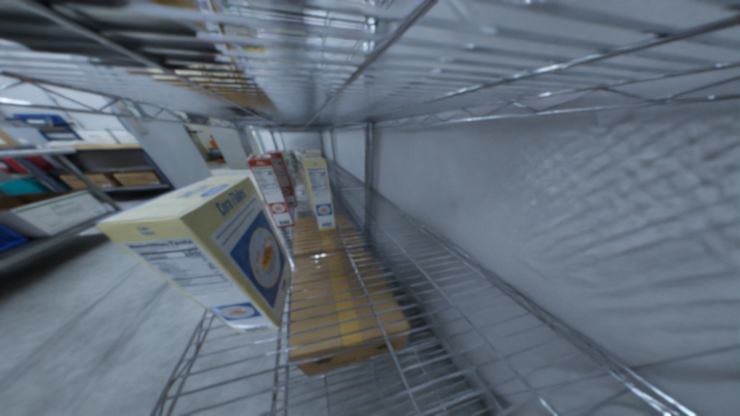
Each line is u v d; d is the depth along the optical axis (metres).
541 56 0.136
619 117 0.225
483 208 0.435
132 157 2.559
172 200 0.178
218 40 0.108
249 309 0.242
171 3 0.091
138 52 0.120
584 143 0.258
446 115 0.477
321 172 0.489
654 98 0.188
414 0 0.490
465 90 0.225
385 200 0.941
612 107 0.212
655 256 0.223
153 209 0.156
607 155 0.241
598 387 0.305
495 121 0.364
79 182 2.279
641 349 0.251
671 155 0.199
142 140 1.844
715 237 0.187
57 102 2.073
